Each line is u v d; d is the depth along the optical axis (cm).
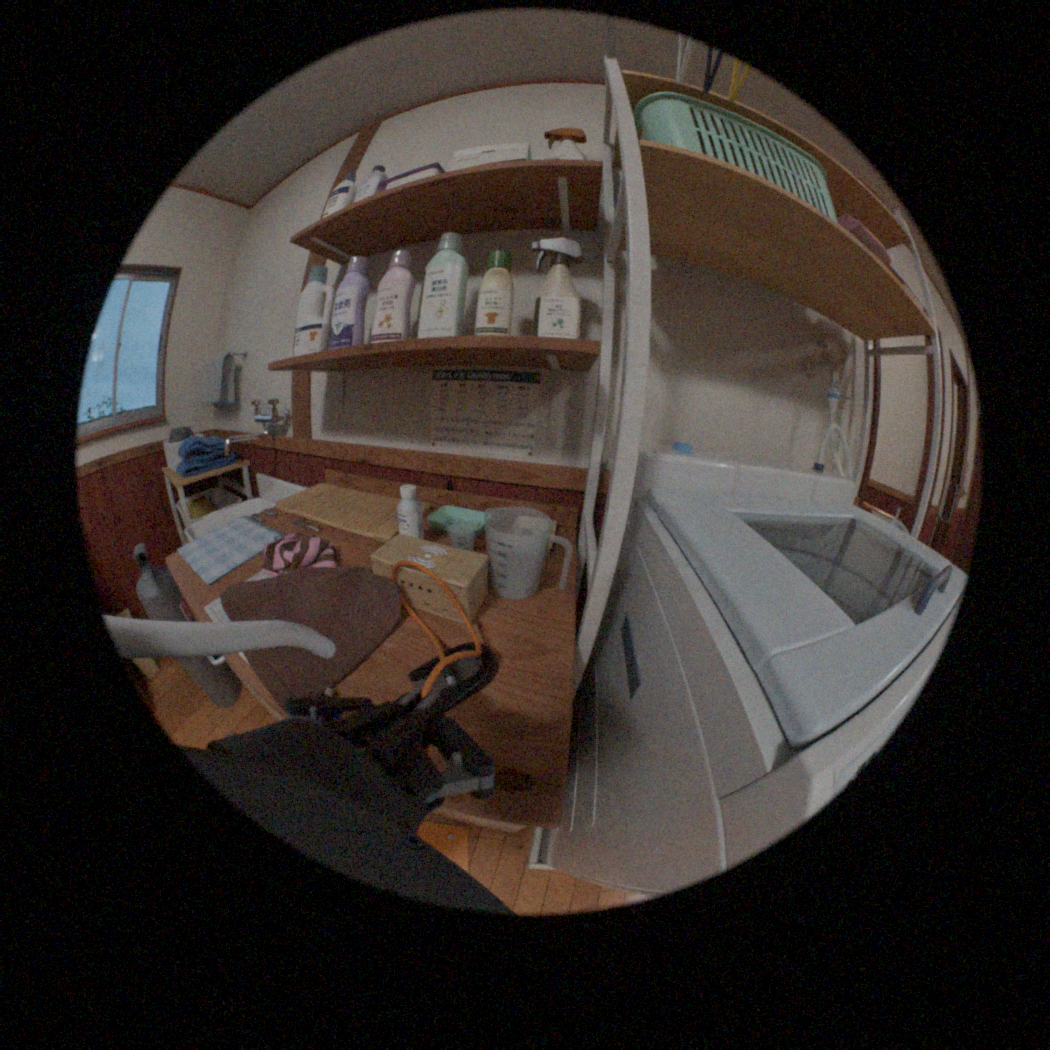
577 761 31.4
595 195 34.5
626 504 25.9
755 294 43.7
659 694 16.7
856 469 41.2
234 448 82.6
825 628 8.2
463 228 48.6
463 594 29.2
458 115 39.3
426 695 14.5
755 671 8.9
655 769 11.1
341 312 44.8
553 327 41.2
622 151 17.0
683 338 50.2
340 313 44.9
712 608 15.6
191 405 67.7
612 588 44.8
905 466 55.0
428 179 30.4
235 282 65.5
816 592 11.6
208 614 15.9
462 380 59.7
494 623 31.5
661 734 13.3
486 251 52.2
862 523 23.1
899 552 13.0
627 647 28.5
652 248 40.5
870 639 5.2
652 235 36.1
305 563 32.4
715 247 33.2
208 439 61.0
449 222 45.6
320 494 60.6
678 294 48.0
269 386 71.2
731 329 47.4
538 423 59.5
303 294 44.9
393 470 67.1
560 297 39.9
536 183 32.8
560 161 27.1
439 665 17.1
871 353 31.4
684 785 7.2
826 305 31.6
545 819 8.2
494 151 31.4
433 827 25.5
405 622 29.1
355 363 50.2
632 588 33.3
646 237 19.7
